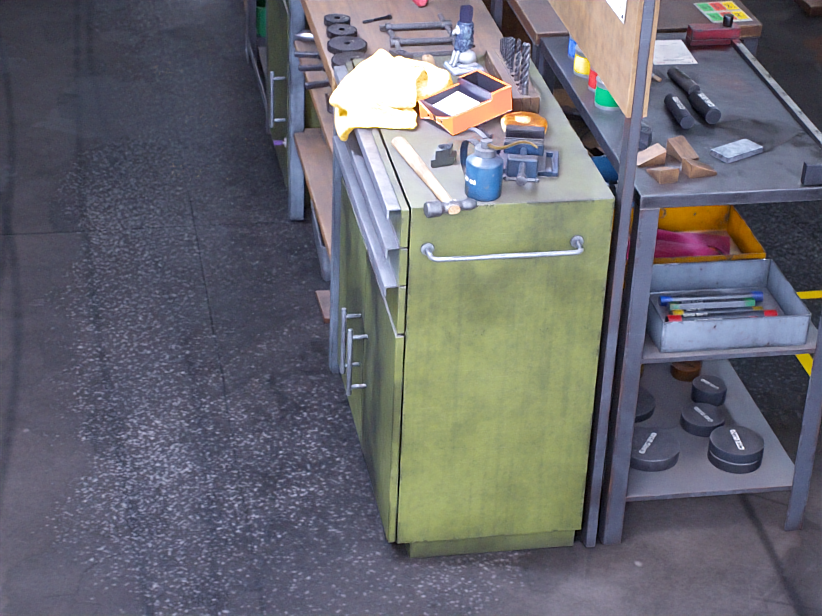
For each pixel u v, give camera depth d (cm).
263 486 422.4
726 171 377.1
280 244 523.7
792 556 408.2
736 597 395.0
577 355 381.6
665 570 401.8
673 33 441.9
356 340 425.7
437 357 375.6
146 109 599.5
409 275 364.8
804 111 619.6
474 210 360.1
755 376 472.7
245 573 394.9
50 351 469.1
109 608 383.4
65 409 446.5
